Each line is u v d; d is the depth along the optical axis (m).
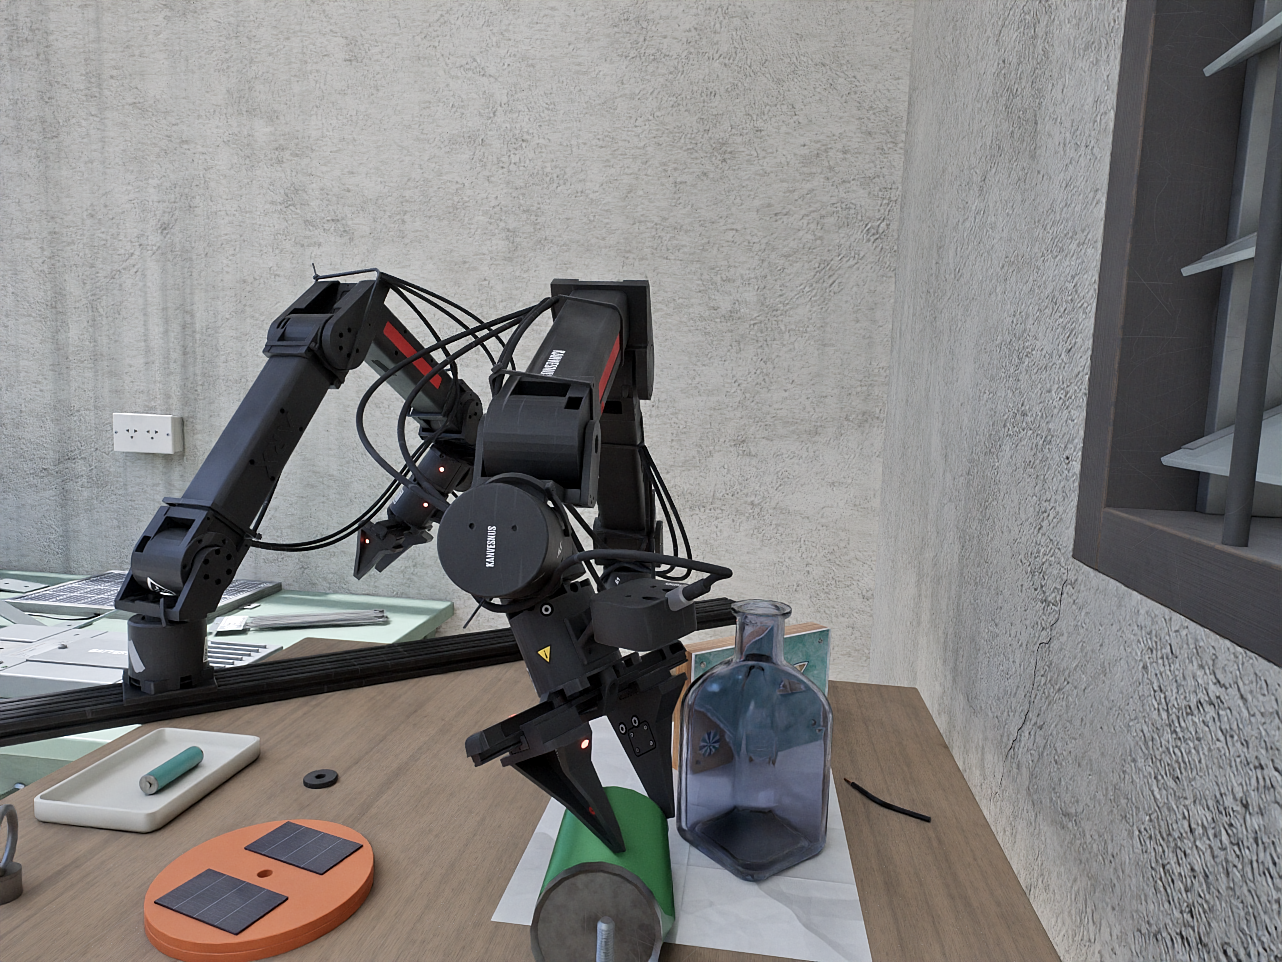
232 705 0.743
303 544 0.946
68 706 0.689
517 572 0.435
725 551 1.432
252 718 0.725
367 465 1.515
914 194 1.206
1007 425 0.694
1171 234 0.477
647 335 0.726
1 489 1.633
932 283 1.040
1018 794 0.622
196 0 1.474
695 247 1.388
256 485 0.782
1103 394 0.503
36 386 1.599
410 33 1.423
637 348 0.727
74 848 0.522
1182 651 0.397
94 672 0.972
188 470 1.569
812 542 1.408
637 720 0.520
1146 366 0.485
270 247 1.500
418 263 1.462
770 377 1.391
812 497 1.400
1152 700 0.424
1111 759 0.468
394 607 1.456
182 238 1.524
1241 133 0.463
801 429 1.392
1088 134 0.550
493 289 1.447
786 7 1.329
